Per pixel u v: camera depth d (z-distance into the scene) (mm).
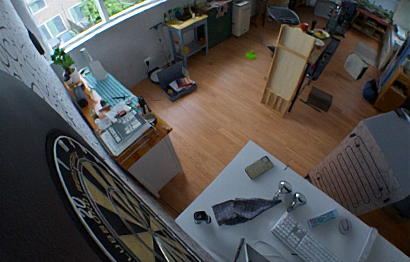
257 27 4031
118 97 1557
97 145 1075
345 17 4124
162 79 2766
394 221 1570
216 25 3183
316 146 2262
